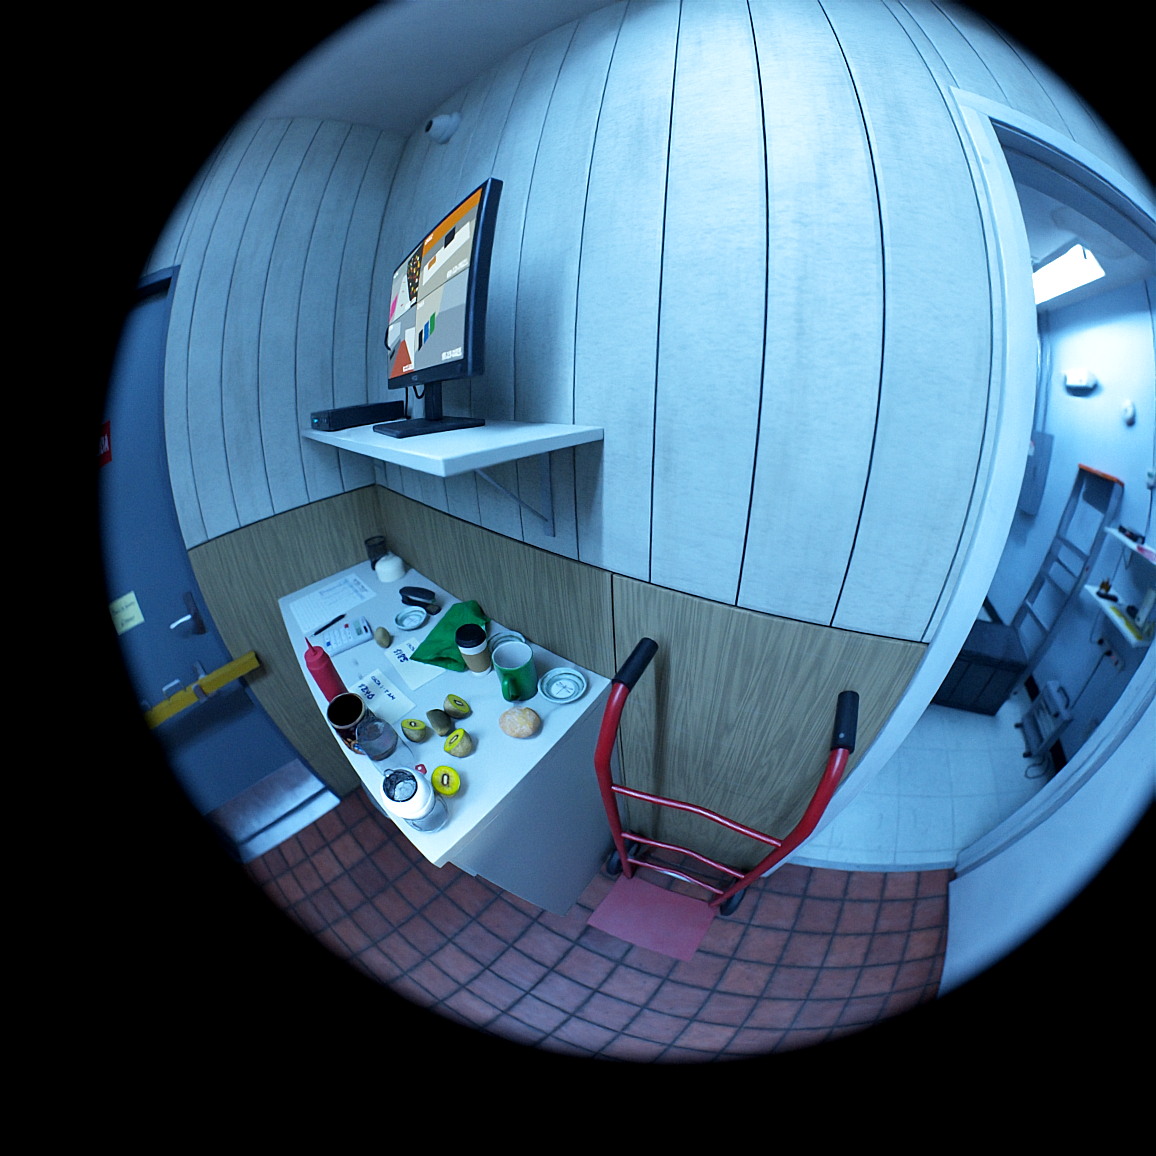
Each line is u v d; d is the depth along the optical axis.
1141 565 0.517
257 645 0.490
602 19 0.239
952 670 1.334
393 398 0.775
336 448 0.796
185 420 0.243
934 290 0.277
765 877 0.703
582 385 0.497
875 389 0.342
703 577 0.494
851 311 0.328
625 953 0.394
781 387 0.386
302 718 0.591
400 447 0.322
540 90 0.363
